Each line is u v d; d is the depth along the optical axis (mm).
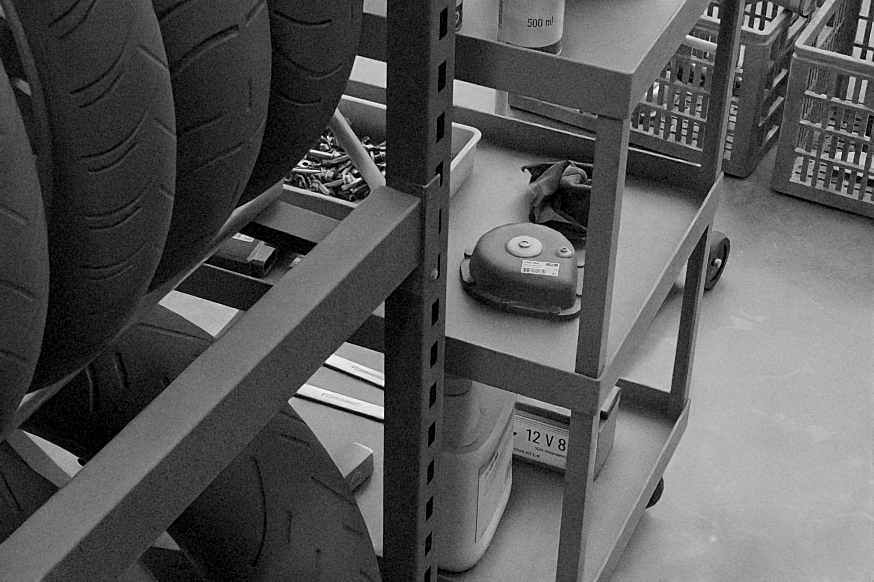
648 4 1816
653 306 1988
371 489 2287
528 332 1964
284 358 1363
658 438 2383
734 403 2668
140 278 1159
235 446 1333
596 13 1797
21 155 978
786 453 2578
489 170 2235
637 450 2362
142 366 1585
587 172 2155
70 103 1058
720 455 2571
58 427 1580
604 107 1646
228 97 1204
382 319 1916
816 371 2736
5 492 1450
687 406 2378
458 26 1759
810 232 3048
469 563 2159
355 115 2262
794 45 2977
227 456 1326
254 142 1265
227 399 1298
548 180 2120
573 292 1987
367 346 1948
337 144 2236
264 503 1578
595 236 1739
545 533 2229
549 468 2324
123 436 1252
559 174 2134
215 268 1981
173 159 1118
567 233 2104
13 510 1439
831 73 2963
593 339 1812
